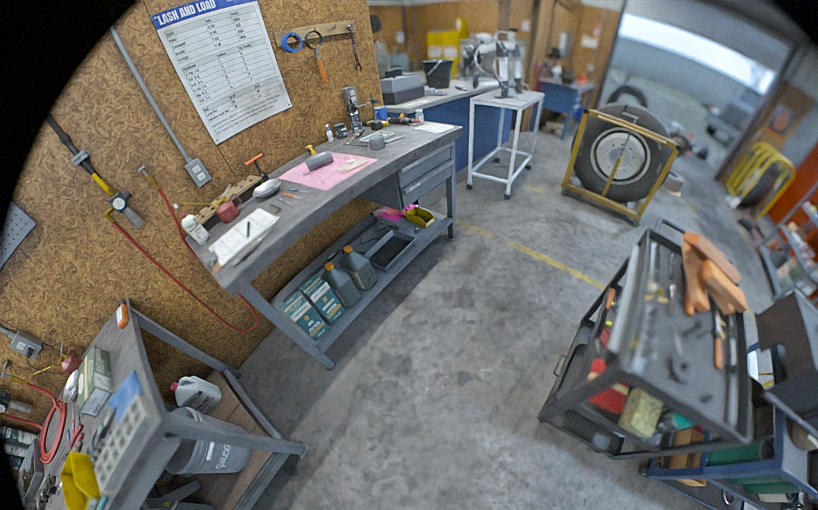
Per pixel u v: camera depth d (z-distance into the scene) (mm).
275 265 1376
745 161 2585
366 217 1827
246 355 1455
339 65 923
